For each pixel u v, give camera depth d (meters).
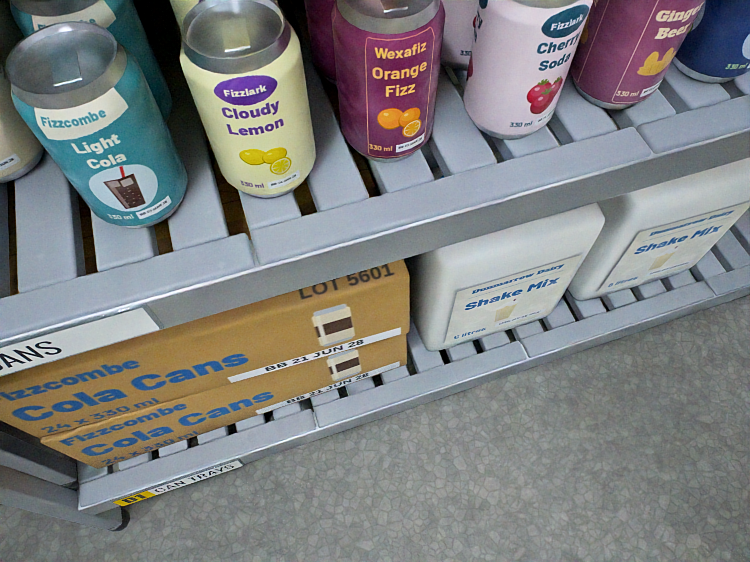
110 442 0.632
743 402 0.889
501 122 0.391
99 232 0.374
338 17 0.319
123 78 0.293
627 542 0.793
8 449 0.667
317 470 0.841
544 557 0.784
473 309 0.653
